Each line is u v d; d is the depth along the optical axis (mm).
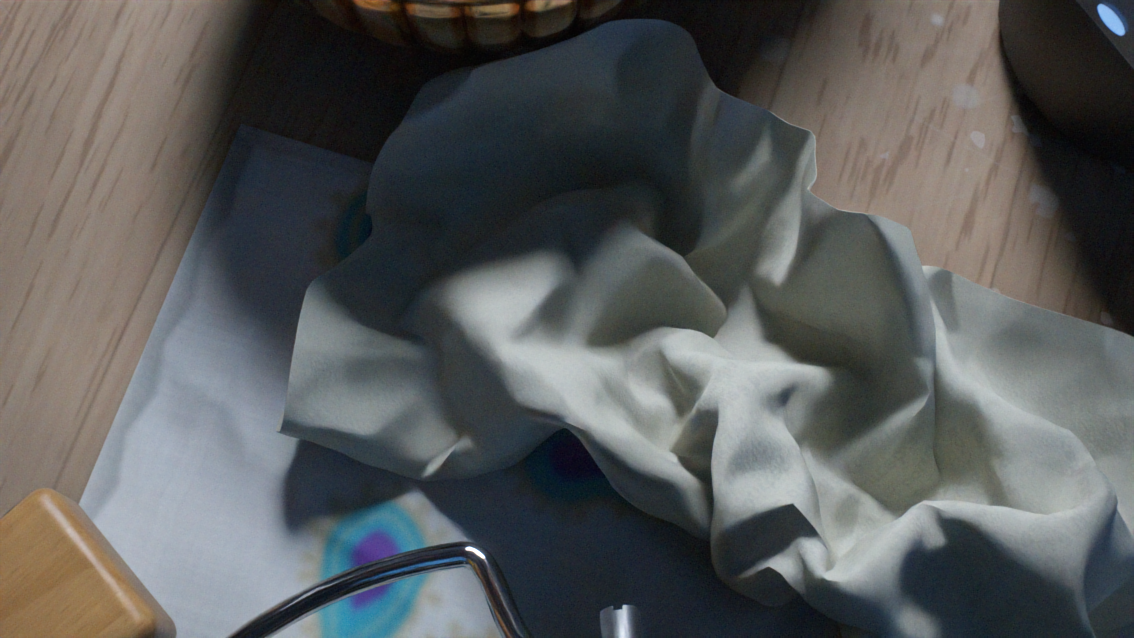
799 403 216
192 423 235
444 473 228
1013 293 245
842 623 199
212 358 239
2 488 232
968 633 212
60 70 256
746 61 258
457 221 245
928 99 256
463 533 230
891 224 212
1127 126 237
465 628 225
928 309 216
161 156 251
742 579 205
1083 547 197
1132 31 148
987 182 251
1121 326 243
